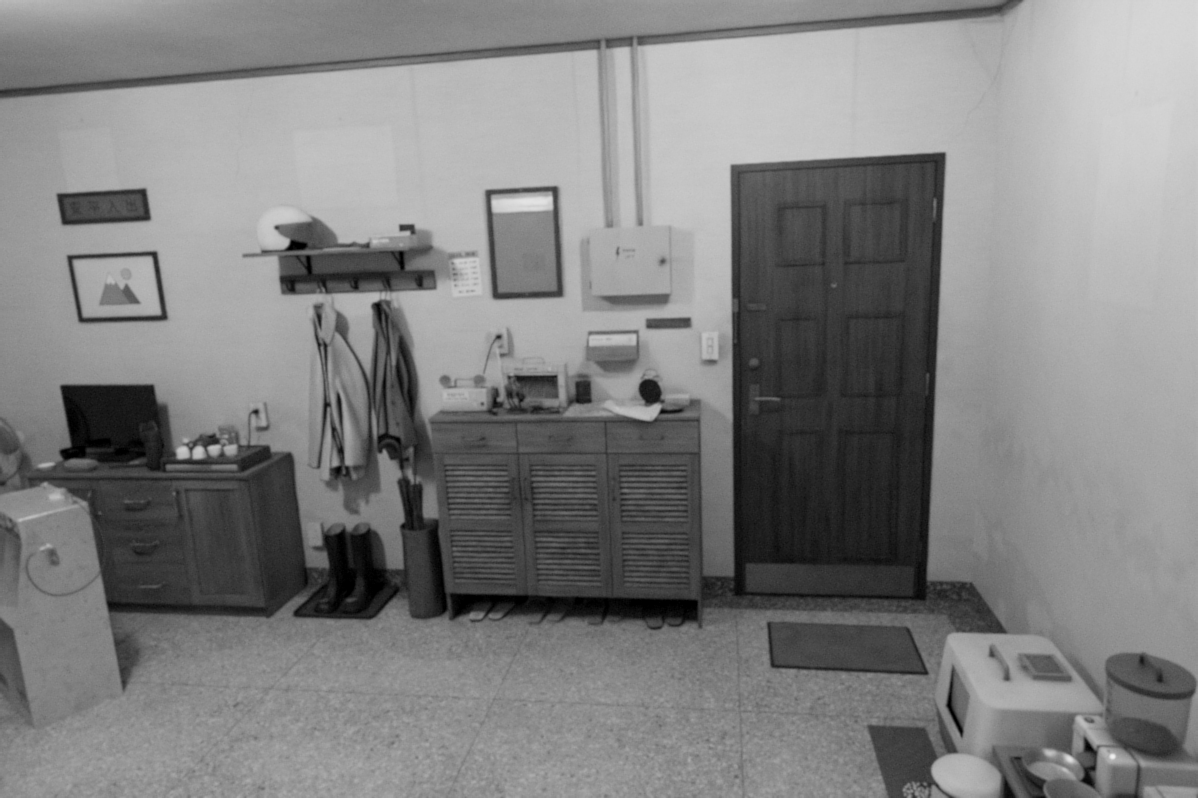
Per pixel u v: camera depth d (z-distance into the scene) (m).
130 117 3.864
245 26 2.999
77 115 3.902
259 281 3.945
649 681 3.200
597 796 2.556
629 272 3.566
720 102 3.447
